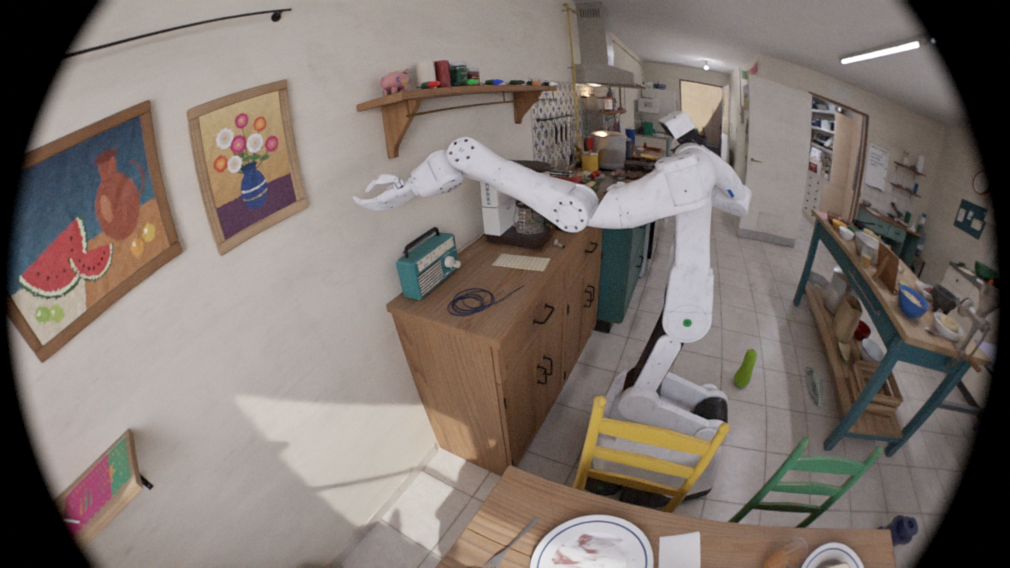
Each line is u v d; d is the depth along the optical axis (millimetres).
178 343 485
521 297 1100
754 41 1884
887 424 804
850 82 1582
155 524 321
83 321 232
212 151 476
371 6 701
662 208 610
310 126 712
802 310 2153
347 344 1003
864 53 798
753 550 405
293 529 795
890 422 799
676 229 824
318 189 798
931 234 1412
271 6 439
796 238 3417
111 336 308
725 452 1329
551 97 1937
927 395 853
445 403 1302
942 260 1220
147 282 396
